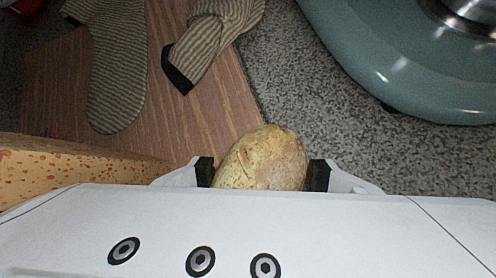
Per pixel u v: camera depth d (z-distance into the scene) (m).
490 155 0.137
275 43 0.201
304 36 0.196
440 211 0.060
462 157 0.140
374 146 0.154
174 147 0.186
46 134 0.218
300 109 0.175
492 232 0.052
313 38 0.194
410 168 0.145
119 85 0.218
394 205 0.063
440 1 0.137
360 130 0.159
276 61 0.194
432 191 0.138
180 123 0.193
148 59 0.227
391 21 0.144
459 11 0.127
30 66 0.269
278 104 0.180
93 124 0.208
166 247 0.050
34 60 0.272
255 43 0.206
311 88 0.179
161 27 0.239
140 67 0.219
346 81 0.174
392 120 0.157
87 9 0.265
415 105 0.134
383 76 0.139
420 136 0.149
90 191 0.075
